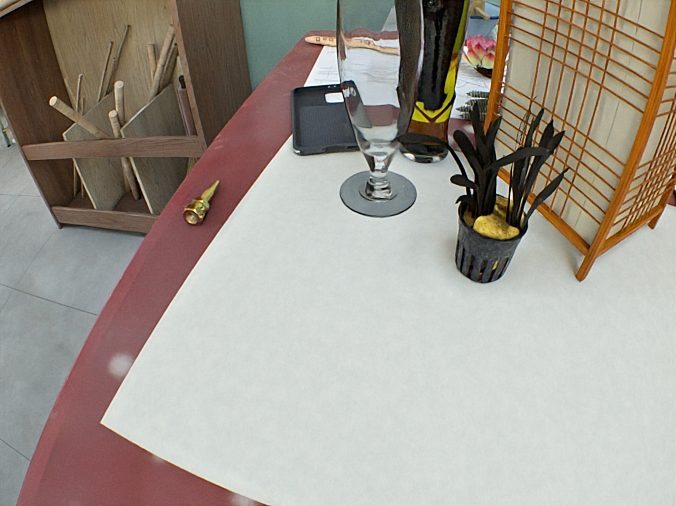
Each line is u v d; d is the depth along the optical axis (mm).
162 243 352
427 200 378
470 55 553
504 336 274
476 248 282
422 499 200
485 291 302
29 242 1559
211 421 238
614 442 205
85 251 1497
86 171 1378
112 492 197
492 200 280
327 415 241
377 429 233
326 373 262
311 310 297
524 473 203
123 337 282
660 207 320
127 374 259
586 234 289
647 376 234
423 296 302
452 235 345
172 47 1292
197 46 978
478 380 252
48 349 1160
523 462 208
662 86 173
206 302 305
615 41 197
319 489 207
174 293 312
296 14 1182
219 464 217
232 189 402
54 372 1098
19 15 1040
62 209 1505
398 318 290
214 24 1037
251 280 319
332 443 228
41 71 1279
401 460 218
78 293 1339
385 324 287
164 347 276
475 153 252
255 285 315
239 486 208
